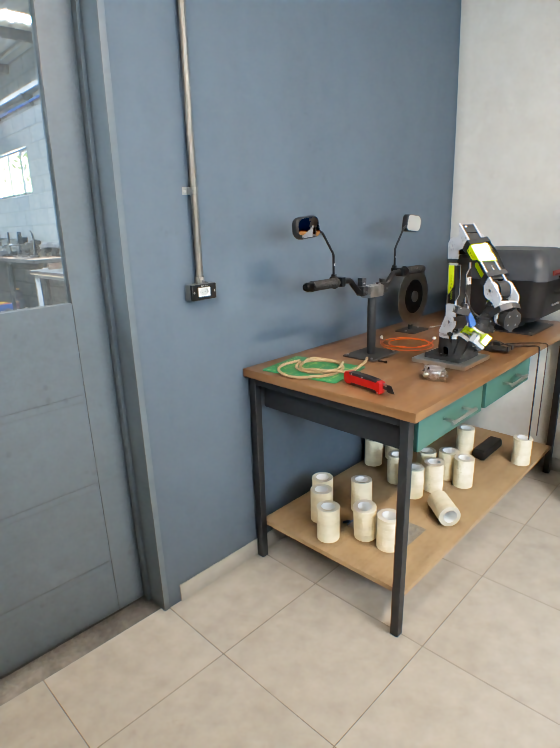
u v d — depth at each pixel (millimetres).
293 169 1835
